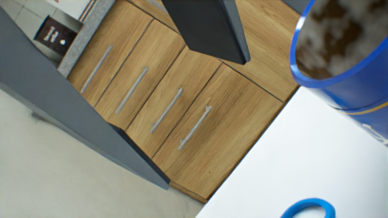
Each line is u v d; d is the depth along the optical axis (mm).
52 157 1416
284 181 327
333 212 256
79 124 98
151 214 1506
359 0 208
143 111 1634
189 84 1613
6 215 1048
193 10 137
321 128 321
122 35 1518
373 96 156
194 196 1799
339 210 258
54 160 1409
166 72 1593
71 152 1520
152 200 1592
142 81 1590
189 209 1705
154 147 1695
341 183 270
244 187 373
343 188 265
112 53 1539
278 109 1761
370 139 267
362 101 160
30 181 1234
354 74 150
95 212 1314
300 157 325
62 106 93
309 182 299
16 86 82
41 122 1556
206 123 1679
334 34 213
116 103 1611
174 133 1681
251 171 377
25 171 1257
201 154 1727
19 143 1356
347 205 254
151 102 1624
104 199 1406
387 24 214
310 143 323
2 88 99
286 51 1602
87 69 1550
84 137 101
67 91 93
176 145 1701
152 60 1564
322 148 307
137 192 1575
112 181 1532
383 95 154
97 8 1433
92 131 102
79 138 116
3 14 74
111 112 1622
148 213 1500
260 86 1666
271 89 1654
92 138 103
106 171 1564
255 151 390
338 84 157
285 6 1537
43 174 1305
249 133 1715
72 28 2058
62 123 94
